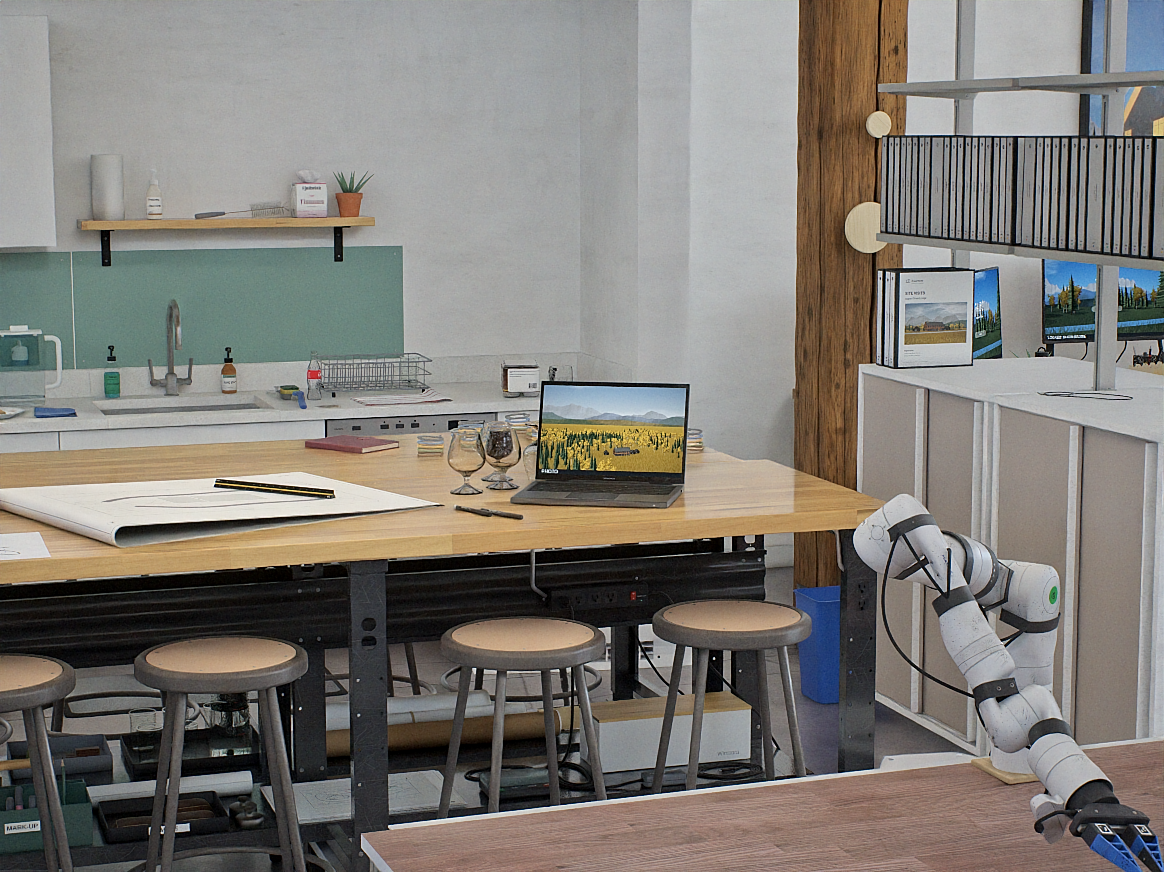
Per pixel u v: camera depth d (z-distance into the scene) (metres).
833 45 7.225
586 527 4.701
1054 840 2.938
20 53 7.383
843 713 5.008
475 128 8.254
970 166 6.121
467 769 5.396
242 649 4.572
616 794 5.204
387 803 4.675
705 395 8.951
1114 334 6.012
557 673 7.362
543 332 8.443
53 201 7.479
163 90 7.871
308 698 5.268
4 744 6.526
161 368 7.977
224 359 7.990
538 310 8.425
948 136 6.231
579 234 8.438
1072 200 5.619
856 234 7.263
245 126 7.980
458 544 4.614
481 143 8.269
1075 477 5.547
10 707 4.228
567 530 4.688
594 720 5.374
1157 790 3.409
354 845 4.672
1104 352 6.009
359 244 8.170
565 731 5.732
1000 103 9.206
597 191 8.219
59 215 7.812
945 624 3.075
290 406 7.626
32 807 4.789
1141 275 9.155
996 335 8.879
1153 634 5.235
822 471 7.454
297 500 4.938
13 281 7.789
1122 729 5.434
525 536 4.659
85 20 7.754
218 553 4.454
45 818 4.576
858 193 7.316
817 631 6.917
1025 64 9.219
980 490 6.049
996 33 9.158
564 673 6.473
